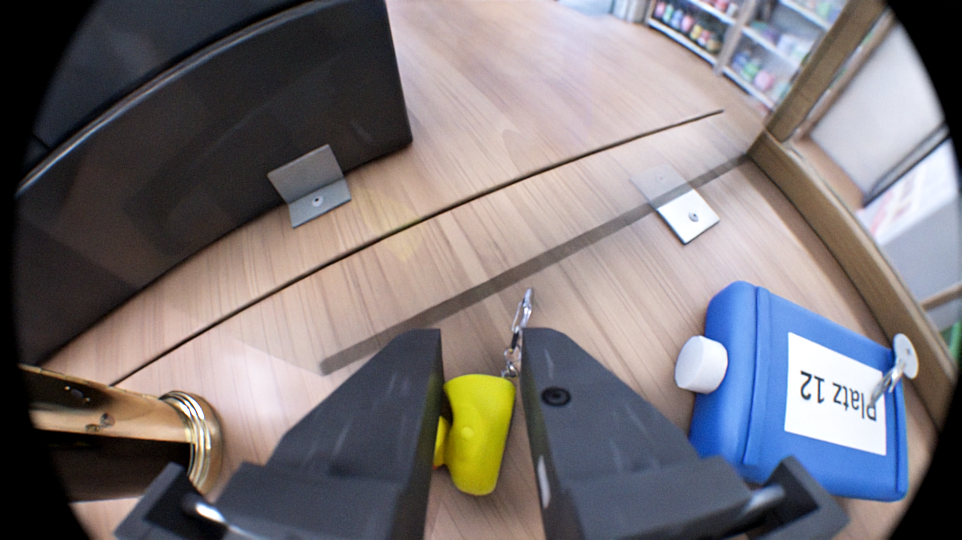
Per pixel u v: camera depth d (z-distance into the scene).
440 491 0.113
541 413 0.077
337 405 0.076
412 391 0.084
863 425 0.085
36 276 0.086
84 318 0.125
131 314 0.142
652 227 0.173
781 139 0.174
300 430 0.066
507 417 0.102
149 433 0.079
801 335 0.109
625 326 0.146
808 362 0.102
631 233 0.170
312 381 0.133
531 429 0.092
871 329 0.139
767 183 0.196
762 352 0.104
